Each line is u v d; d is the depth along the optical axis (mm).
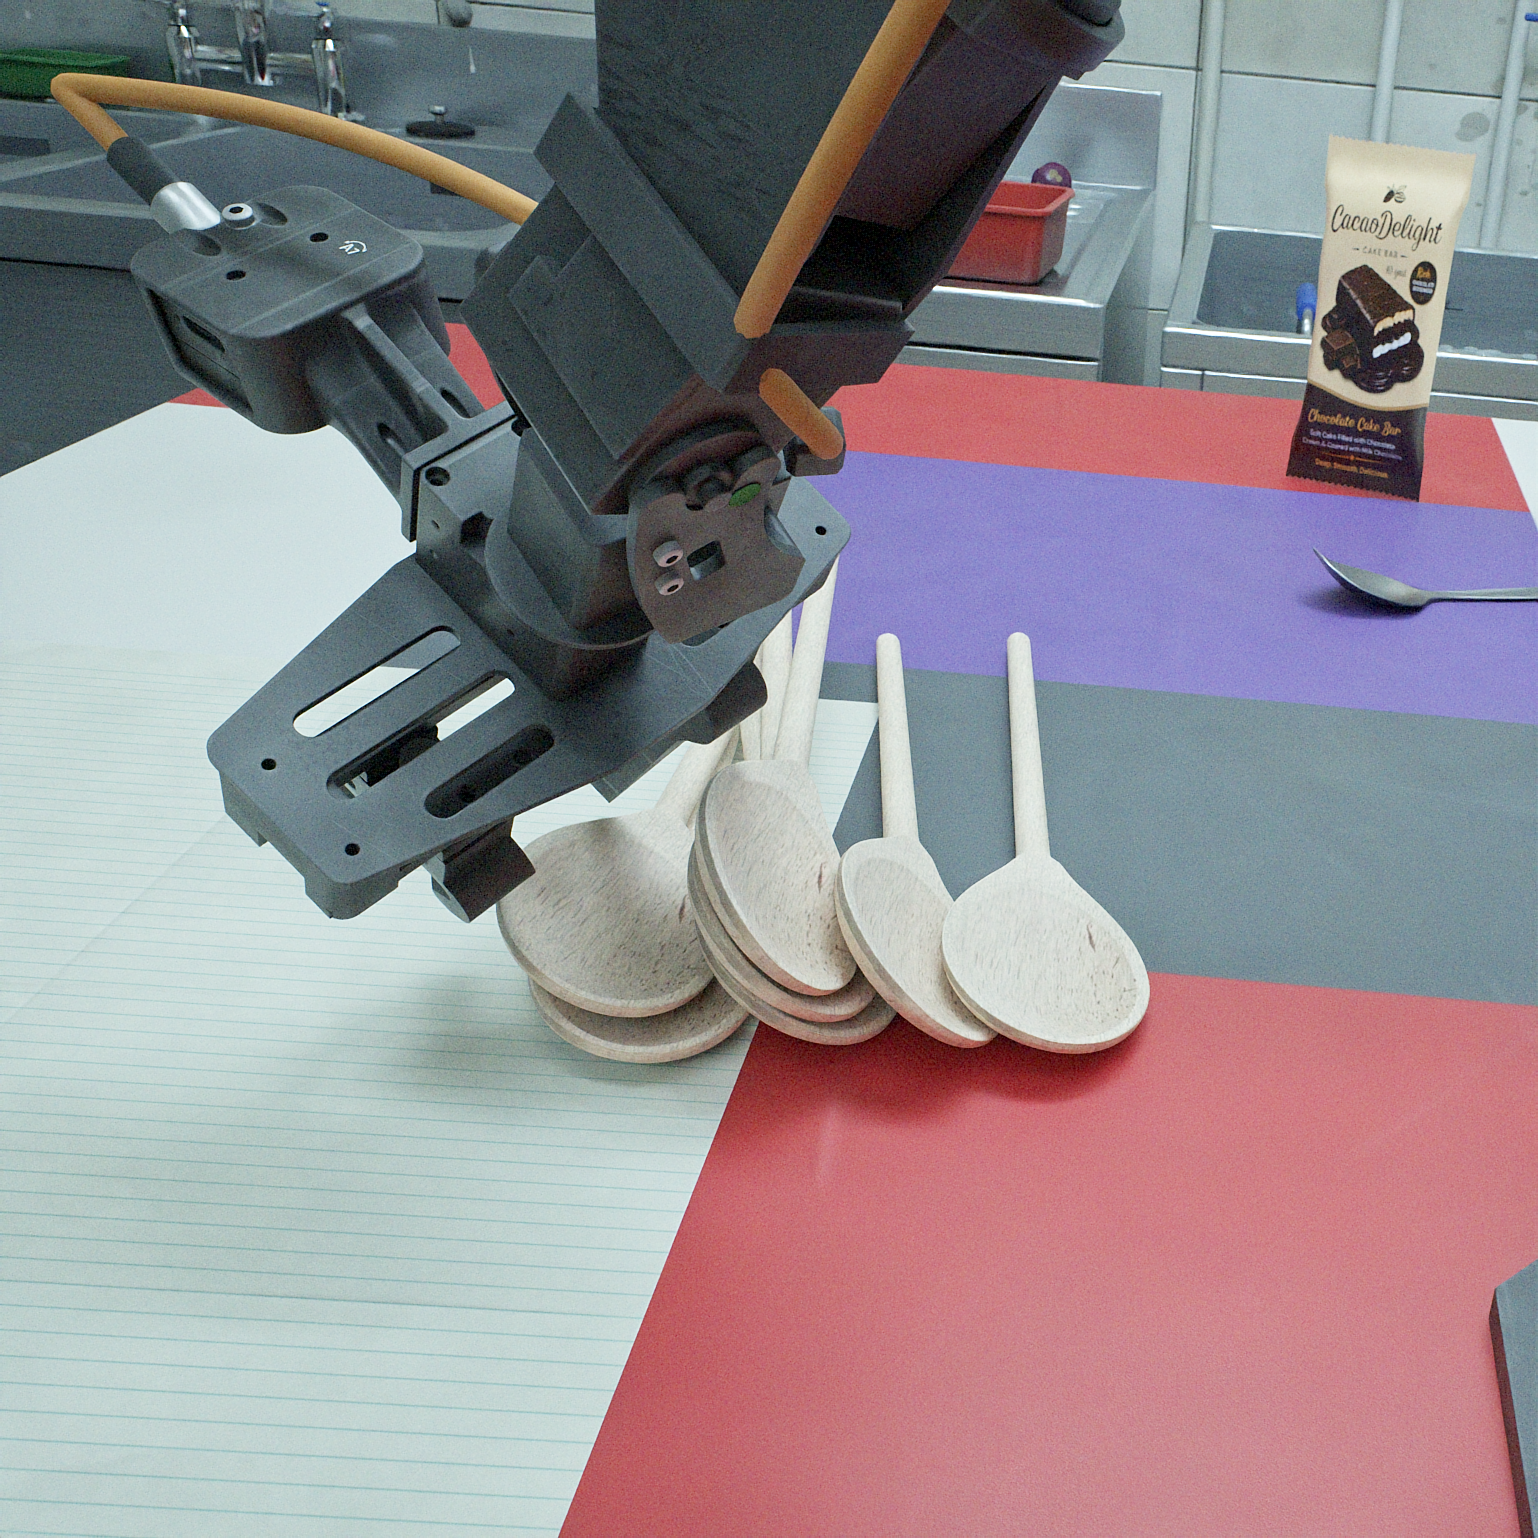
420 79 1857
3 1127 414
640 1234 399
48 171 1482
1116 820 596
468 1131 426
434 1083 441
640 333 285
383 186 1796
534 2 1830
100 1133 415
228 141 1734
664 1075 452
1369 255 897
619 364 288
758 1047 466
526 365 301
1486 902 567
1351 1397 374
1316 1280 405
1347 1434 365
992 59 269
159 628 670
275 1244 387
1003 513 874
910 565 798
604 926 469
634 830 502
